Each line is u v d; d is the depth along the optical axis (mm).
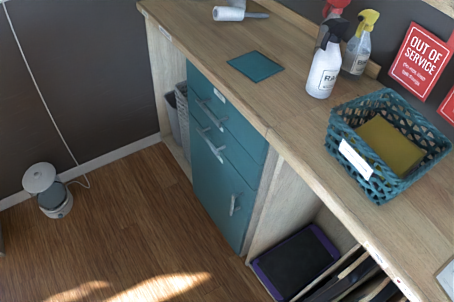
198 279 1308
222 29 994
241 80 804
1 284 1184
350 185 593
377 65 817
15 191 1447
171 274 1317
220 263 1364
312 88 757
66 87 1247
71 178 1620
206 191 1351
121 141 1675
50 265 1287
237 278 1319
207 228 1481
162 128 1739
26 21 945
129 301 1218
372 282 847
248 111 729
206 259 1374
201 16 1059
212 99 901
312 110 738
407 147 595
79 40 1134
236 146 887
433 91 695
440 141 556
